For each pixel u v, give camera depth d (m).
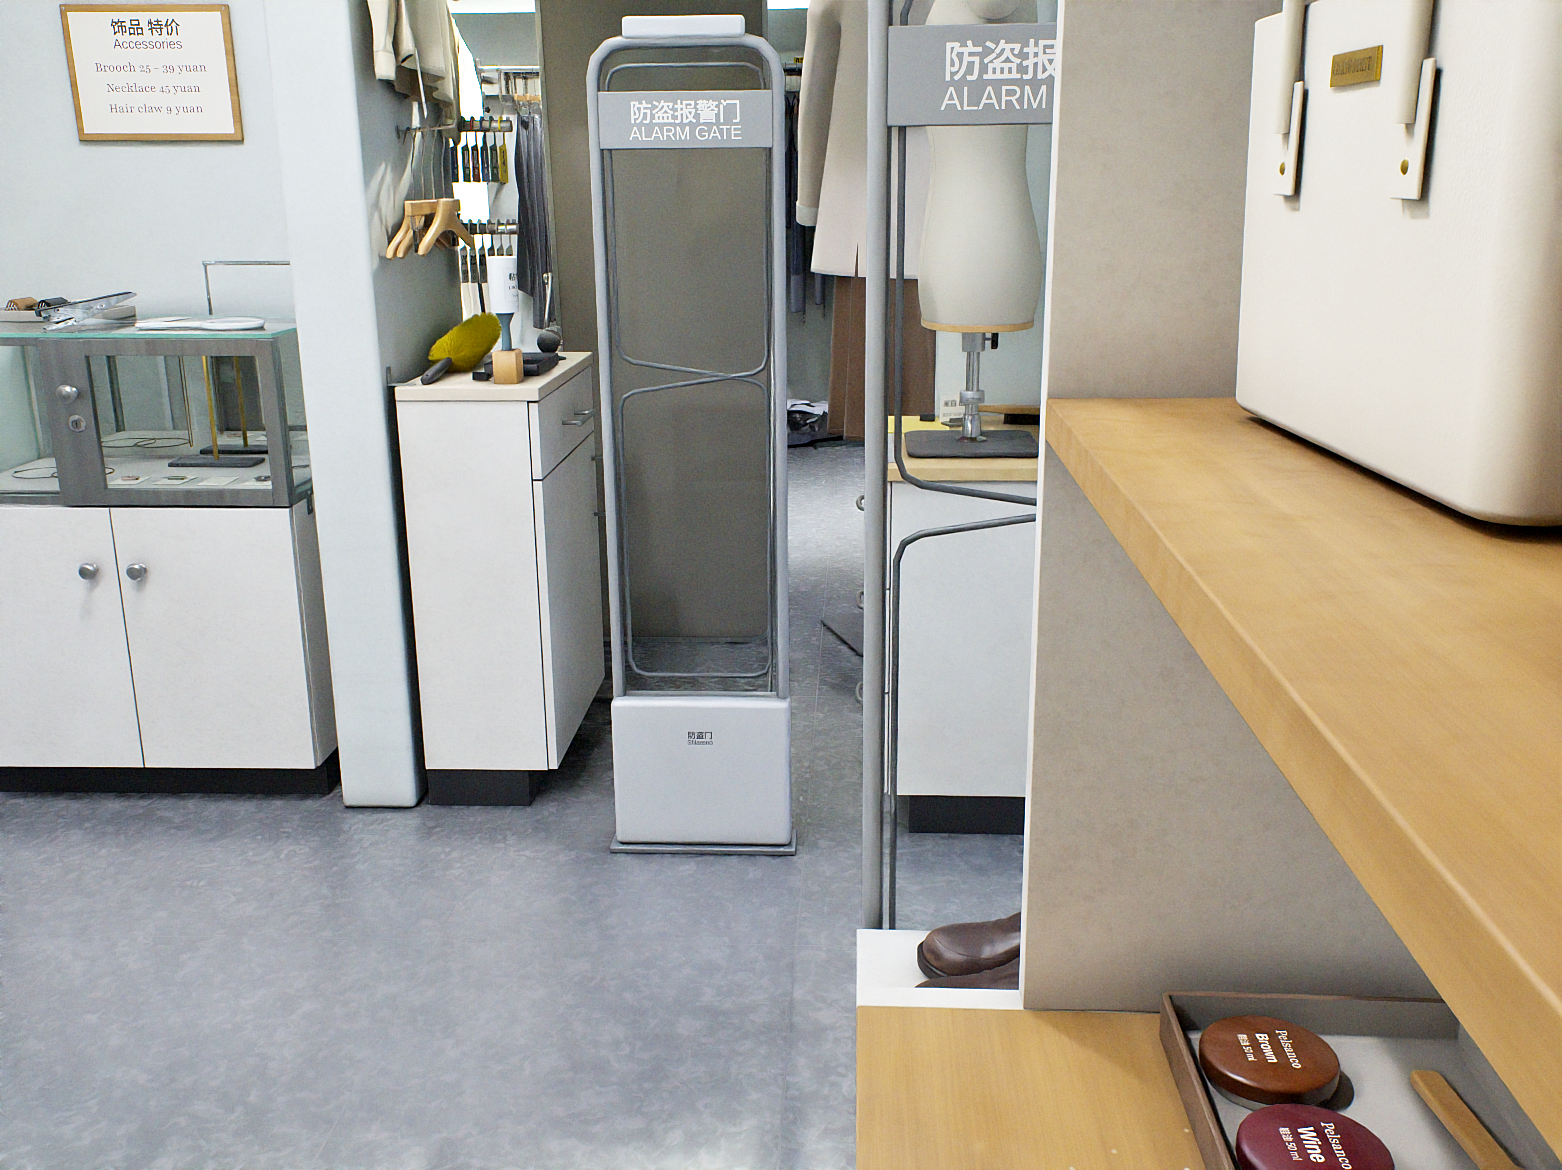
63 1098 2.057
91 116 3.043
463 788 2.971
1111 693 0.831
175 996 2.304
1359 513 0.515
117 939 2.479
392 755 2.936
